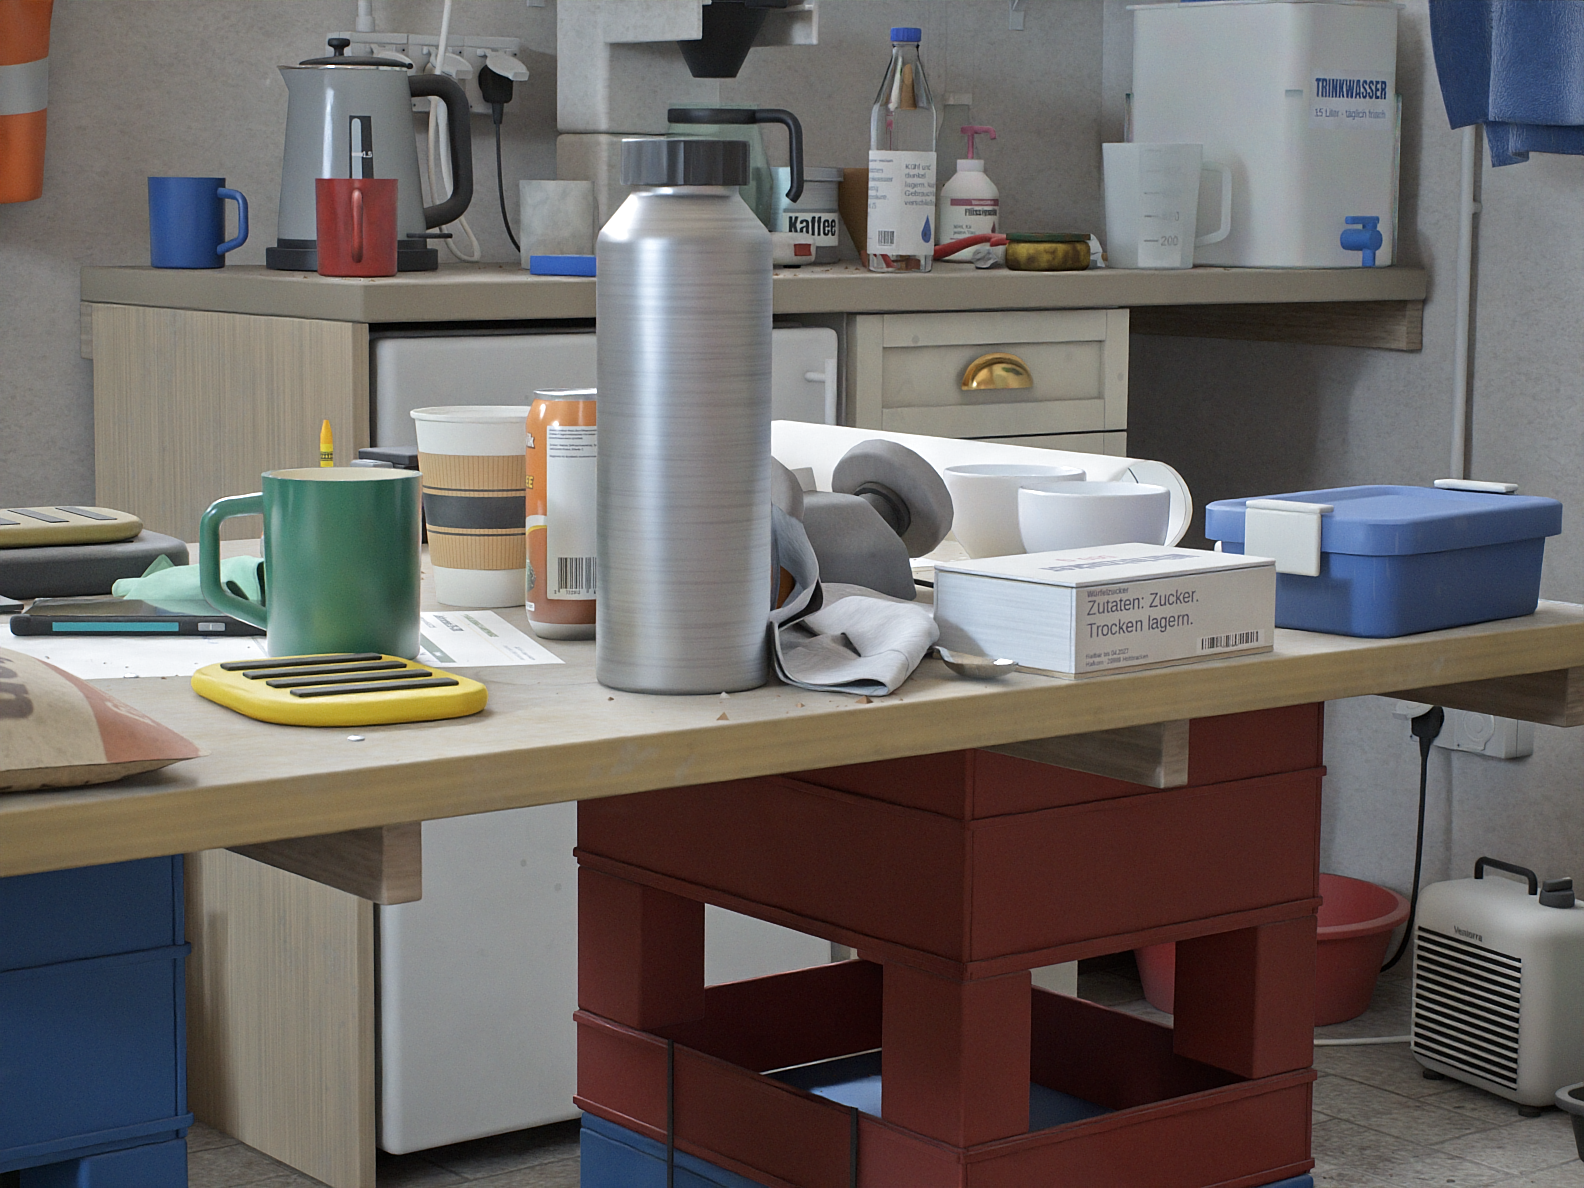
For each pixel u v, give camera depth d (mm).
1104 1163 1938
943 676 1613
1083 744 1718
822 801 1943
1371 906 3946
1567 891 3426
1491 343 3845
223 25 3524
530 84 3778
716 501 1534
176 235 3353
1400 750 4005
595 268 3206
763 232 1543
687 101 3685
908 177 3432
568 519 1714
